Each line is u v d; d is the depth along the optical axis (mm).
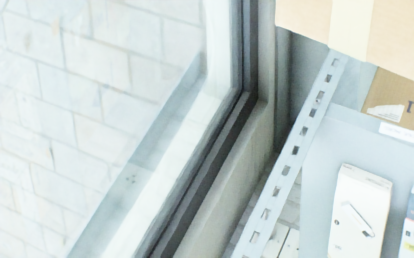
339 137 1170
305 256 1335
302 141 1124
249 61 1591
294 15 902
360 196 1175
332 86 1202
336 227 1232
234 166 1562
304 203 1274
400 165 1139
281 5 904
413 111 1301
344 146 1174
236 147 1597
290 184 1069
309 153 1215
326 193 1239
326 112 1168
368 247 1219
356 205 1188
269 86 1665
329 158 1200
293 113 1825
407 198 1163
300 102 1799
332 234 1244
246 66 1602
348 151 1175
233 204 1600
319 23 891
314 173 1231
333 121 1161
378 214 1175
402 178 1149
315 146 1202
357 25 865
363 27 862
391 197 1178
